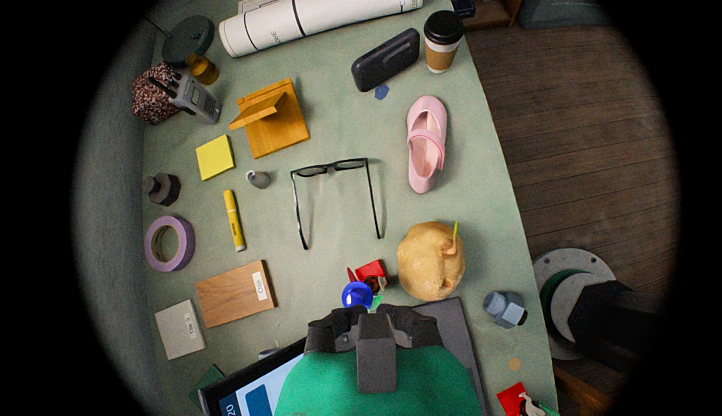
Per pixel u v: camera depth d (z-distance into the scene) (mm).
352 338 437
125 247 519
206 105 509
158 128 570
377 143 498
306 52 548
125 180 546
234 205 504
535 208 1172
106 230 478
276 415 103
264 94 513
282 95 481
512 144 1227
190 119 560
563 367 1055
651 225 1089
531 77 1264
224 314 470
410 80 509
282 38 525
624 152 1154
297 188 503
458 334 418
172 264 486
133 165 574
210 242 509
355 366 109
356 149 501
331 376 107
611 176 1148
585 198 1150
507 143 1231
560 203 1161
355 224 480
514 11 1205
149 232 503
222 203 518
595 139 1182
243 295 471
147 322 531
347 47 538
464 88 494
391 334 98
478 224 454
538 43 1287
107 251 472
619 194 1131
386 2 489
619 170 1146
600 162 1164
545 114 1229
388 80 515
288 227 494
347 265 471
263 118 513
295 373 118
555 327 969
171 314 489
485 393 412
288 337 464
